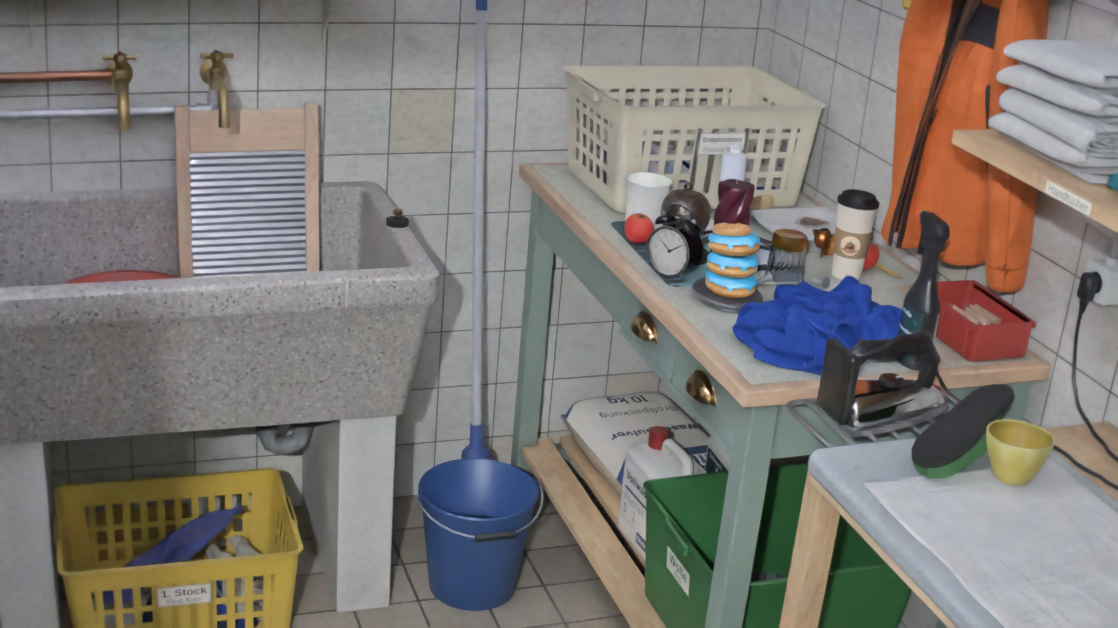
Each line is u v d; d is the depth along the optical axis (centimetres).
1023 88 203.6
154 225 302.0
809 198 321.6
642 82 324.2
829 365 215.7
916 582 181.0
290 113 301.3
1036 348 249.2
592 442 339.7
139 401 267.8
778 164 337.7
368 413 288.1
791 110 301.2
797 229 292.3
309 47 303.4
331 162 315.4
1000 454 199.1
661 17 327.9
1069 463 214.9
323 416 284.9
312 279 262.9
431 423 350.5
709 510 293.8
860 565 289.3
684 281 264.6
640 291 262.7
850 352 211.8
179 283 255.5
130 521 308.6
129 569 274.9
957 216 250.2
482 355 347.7
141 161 300.8
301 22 300.7
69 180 297.1
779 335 237.1
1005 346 242.8
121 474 328.0
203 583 282.9
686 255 261.0
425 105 317.5
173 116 299.4
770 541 302.0
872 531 190.7
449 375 346.8
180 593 282.1
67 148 294.3
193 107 295.9
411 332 276.8
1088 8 230.0
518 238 338.3
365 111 313.4
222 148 298.0
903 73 263.0
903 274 279.9
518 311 346.1
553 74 324.7
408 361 281.8
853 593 265.5
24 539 276.0
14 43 282.0
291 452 319.2
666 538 277.5
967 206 248.4
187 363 265.2
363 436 292.5
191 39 294.2
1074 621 170.1
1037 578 178.8
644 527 302.9
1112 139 192.3
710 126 296.2
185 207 297.8
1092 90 192.6
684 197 271.1
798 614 217.4
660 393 357.7
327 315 267.6
